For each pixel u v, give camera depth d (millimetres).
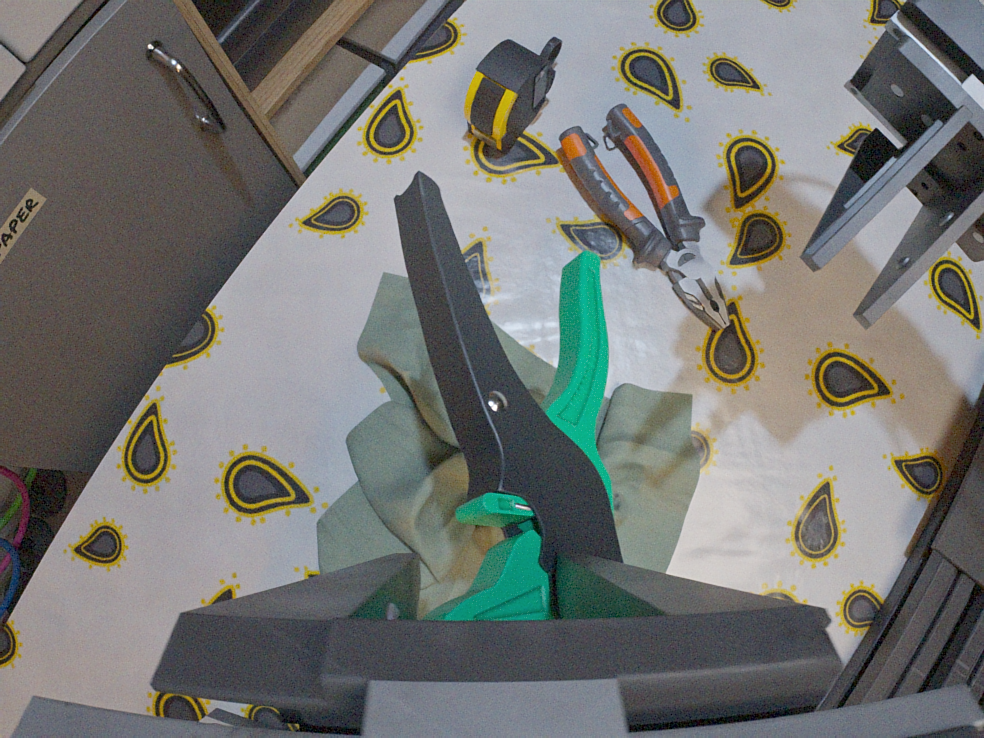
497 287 452
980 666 364
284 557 422
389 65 1061
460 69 483
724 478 428
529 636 56
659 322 447
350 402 440
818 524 422
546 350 444
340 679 51
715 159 468
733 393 438
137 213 594
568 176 466
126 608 416
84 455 732
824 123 474
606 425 419
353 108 1012
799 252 455
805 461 430
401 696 50
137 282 657
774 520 423
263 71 790
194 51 529
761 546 420
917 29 162
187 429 437
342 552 413
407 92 480
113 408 743
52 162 455
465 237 459
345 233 460
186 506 428
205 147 631
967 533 374
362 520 419
